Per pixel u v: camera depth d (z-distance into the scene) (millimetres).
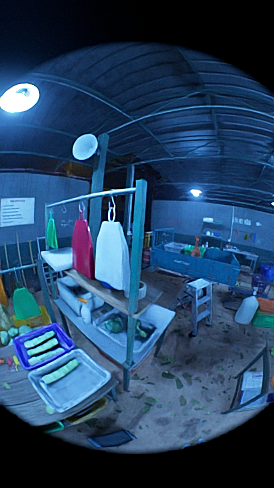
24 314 543
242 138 1040
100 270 502
